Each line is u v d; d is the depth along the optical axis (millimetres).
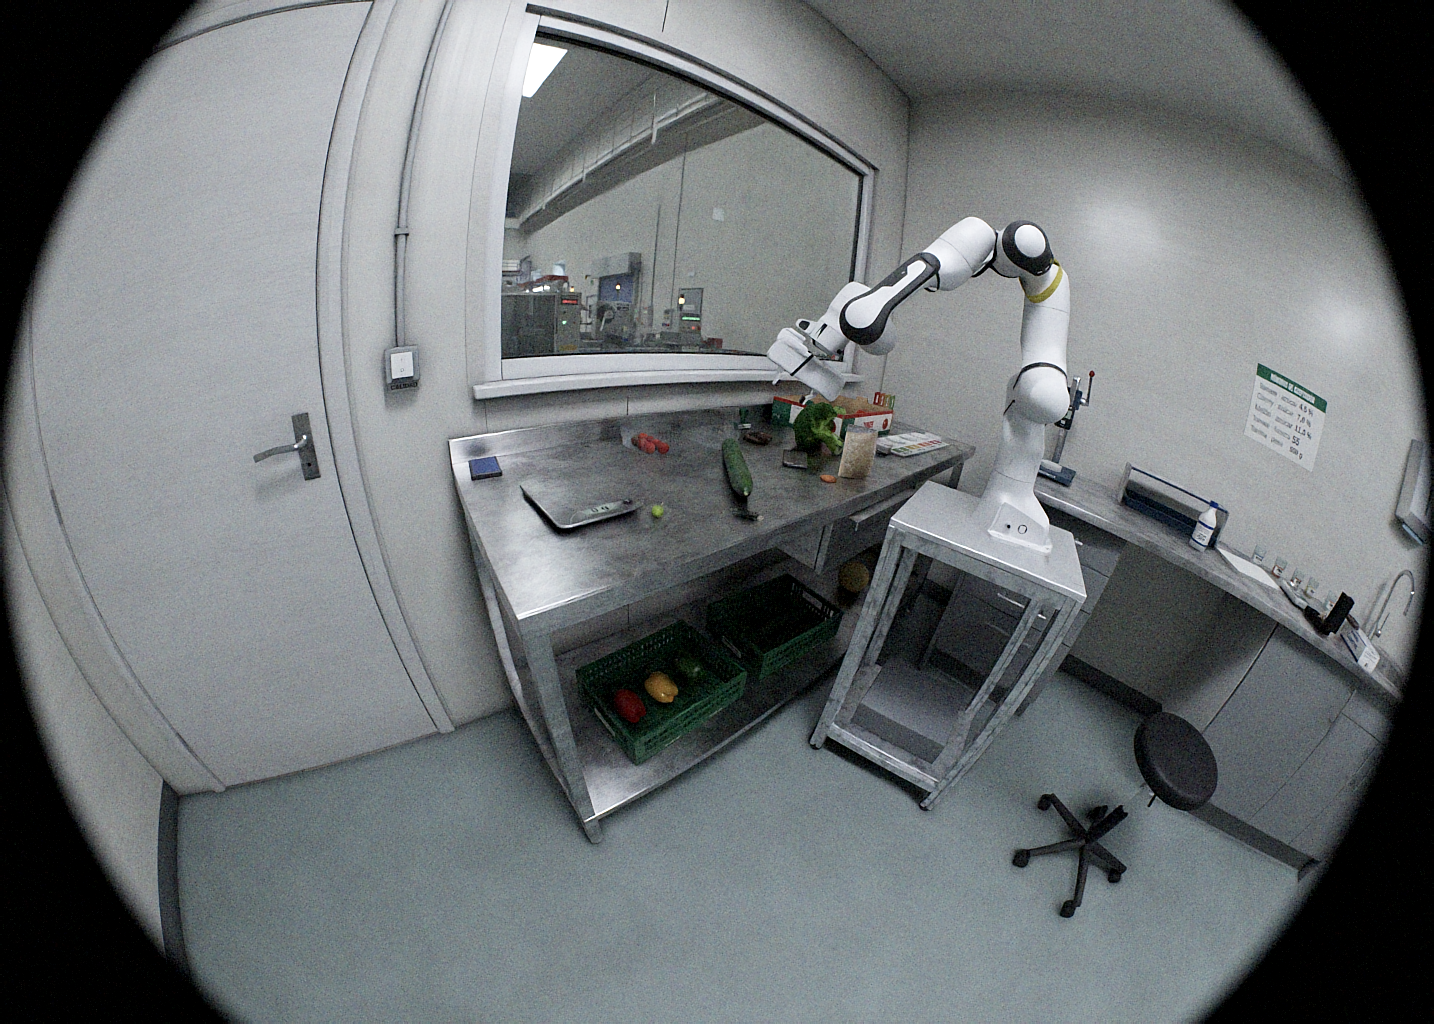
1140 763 507
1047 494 1040
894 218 1626
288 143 320
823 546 912
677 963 558
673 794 1023
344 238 514
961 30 733
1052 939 433
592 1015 396
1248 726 424
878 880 761
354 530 736
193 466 410
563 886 708
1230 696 521
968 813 917
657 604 1522
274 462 565
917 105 1369
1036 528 759
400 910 490
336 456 662
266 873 345
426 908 528
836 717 1167
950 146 1352
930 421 1880
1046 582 653
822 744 1220
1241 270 527
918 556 2071
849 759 1160
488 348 851
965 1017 317
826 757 1170
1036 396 650
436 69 442
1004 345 1502
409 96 444
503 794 919
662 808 975
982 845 801
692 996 477
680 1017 422
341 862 526
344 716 806
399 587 860
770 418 1531
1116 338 1094
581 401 1040
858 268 1633
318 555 690
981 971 430
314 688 728
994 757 1103
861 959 550
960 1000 370
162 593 364
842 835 906
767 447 1176
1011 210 1269
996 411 1606
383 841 648
